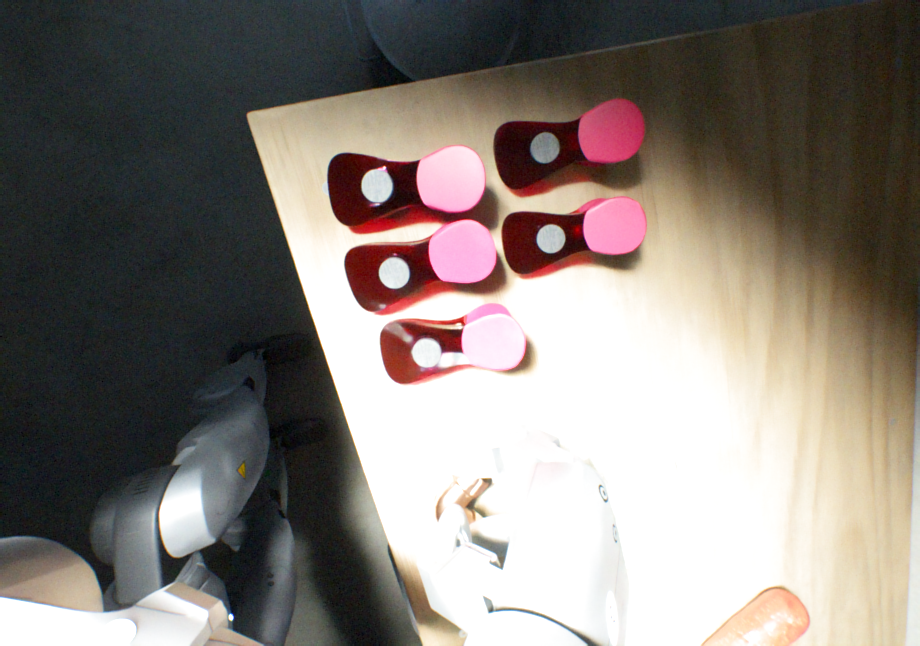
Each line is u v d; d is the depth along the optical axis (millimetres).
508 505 334
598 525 185
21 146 894
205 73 959
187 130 969
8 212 907
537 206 297
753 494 411
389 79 922
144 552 421
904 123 379
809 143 354
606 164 306
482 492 325
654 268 333
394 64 786
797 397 404
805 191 362
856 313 406
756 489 411
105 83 914
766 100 334
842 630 493
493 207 288
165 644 120
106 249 966
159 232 989
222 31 954
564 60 284
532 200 295
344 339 276
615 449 337
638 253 326
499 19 813
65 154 916
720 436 385
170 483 450
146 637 119
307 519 1210
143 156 955
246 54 974
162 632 122
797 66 337
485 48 816
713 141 327
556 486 197
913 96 377
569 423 325
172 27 928
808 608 467
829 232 378
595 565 170
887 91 367
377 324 280
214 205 1010
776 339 383
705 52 312
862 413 435
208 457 489
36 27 868
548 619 153
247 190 1024
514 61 1046
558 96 287
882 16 351
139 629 120
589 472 206
